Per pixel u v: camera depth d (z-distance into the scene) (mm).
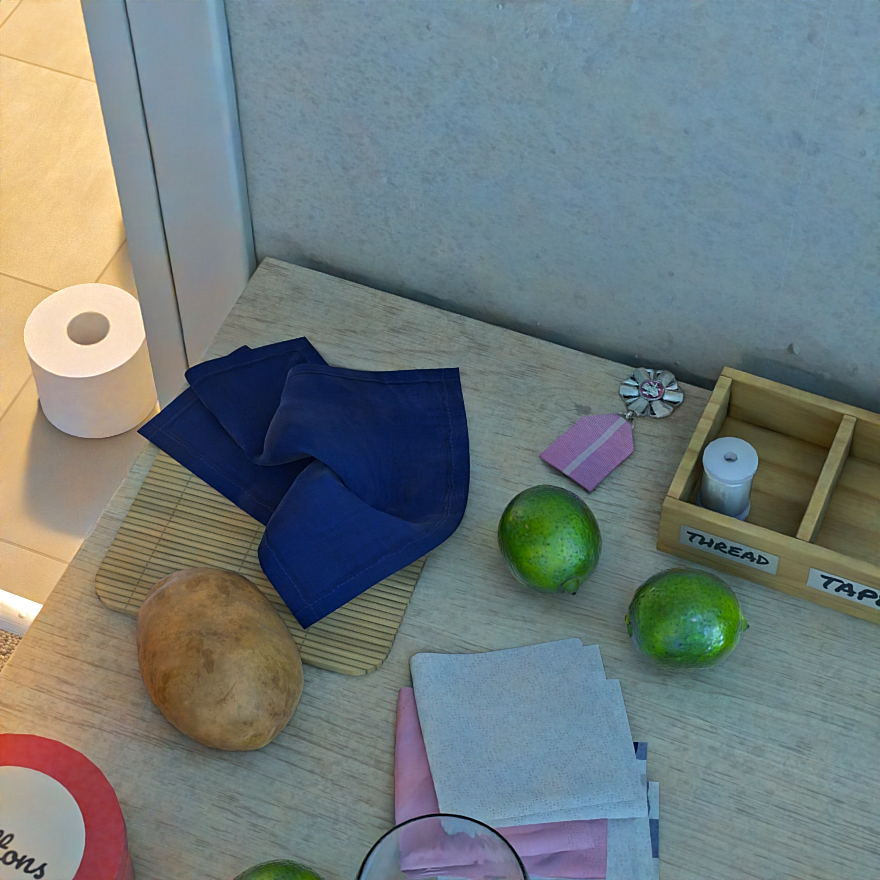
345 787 979
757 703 1005
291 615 1035
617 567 1055
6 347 2127
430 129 1087
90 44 1119
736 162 1017
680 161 1032
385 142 1108
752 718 1000
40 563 1959
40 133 2324
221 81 1102
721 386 1077
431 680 1002
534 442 1106
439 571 1055
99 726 1001
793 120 982
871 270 1036
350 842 961
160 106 1136
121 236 2223
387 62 1061
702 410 1119
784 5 932
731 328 1111
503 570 1055
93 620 1040
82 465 2031
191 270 1240
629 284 1117
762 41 953
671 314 1122
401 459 1093
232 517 1073
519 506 1023
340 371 1127
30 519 1991
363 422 1096
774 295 1078
